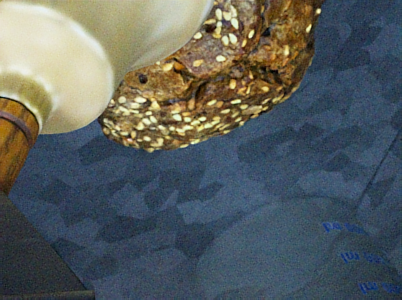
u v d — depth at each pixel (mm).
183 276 619
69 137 504
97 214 552
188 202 571
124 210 557
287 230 579
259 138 553
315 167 587
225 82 451
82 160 519
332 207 620
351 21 513
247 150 556
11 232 210
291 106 543
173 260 604
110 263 586
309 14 465
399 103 572
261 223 607
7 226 213
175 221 579
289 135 559
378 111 570
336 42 520
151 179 547
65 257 569
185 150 540
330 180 600
